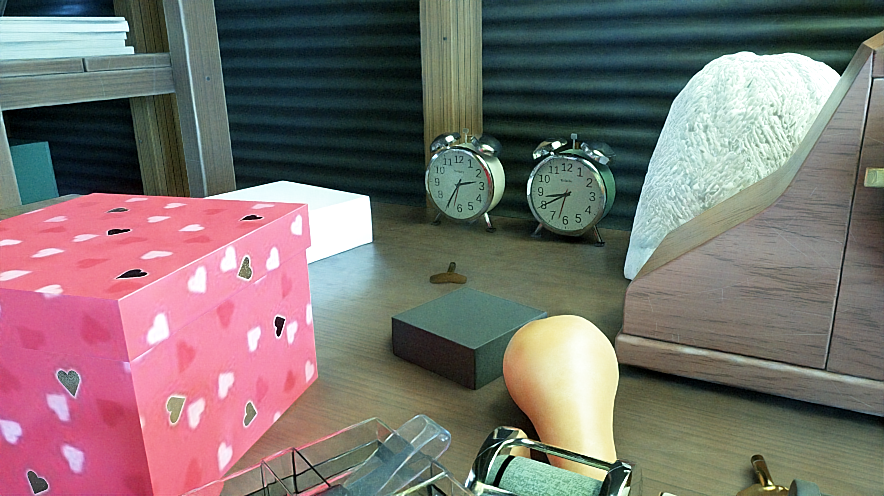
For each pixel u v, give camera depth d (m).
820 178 0.376
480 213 0.796
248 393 0.388
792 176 0.392
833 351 0.398
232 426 0.374
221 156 1.062
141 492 0.317
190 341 0.334
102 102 1.391
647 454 0.378
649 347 0.447
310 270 0.691
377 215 0.894
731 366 0.425
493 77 0.952
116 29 1.000
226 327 0.363
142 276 0.310
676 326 0.439
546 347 0.378
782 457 0.372
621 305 0.583
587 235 0.783
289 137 1.160
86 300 0.287
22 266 0.328
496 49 0.939
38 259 0.338
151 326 0.303
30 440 0.329
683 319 0.435
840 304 0.389
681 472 0.362
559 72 0.904
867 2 0.715
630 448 0.384
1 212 0.660
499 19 0.921
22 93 0.825
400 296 0.616
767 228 0.396
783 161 0.557
